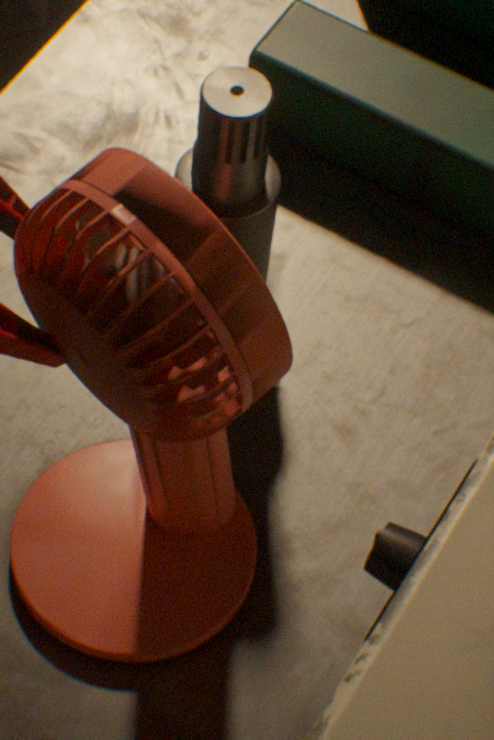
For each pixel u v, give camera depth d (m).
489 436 0.768
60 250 0.561
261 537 0.733
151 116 0.856
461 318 0.802
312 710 0.692
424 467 0.757
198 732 0.683
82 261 0.558
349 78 0.817
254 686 0.696
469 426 0.770
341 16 0.902
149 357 0.553
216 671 0.698
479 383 0.783
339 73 0.819
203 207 0.554
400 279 0.812
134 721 0.684
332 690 0.697
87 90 0.862
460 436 0.767
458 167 0.802
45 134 0.845
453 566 0.674
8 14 0.458
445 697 0.644
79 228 0.563
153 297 0.551
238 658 0.702
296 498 0.744
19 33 2.117
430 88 0.817
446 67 0.888
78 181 0.572
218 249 0.552
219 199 0.735
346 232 0.825
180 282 0.547
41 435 0.752
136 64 0.874
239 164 0.720
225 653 0.703
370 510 0.743
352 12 0.905
